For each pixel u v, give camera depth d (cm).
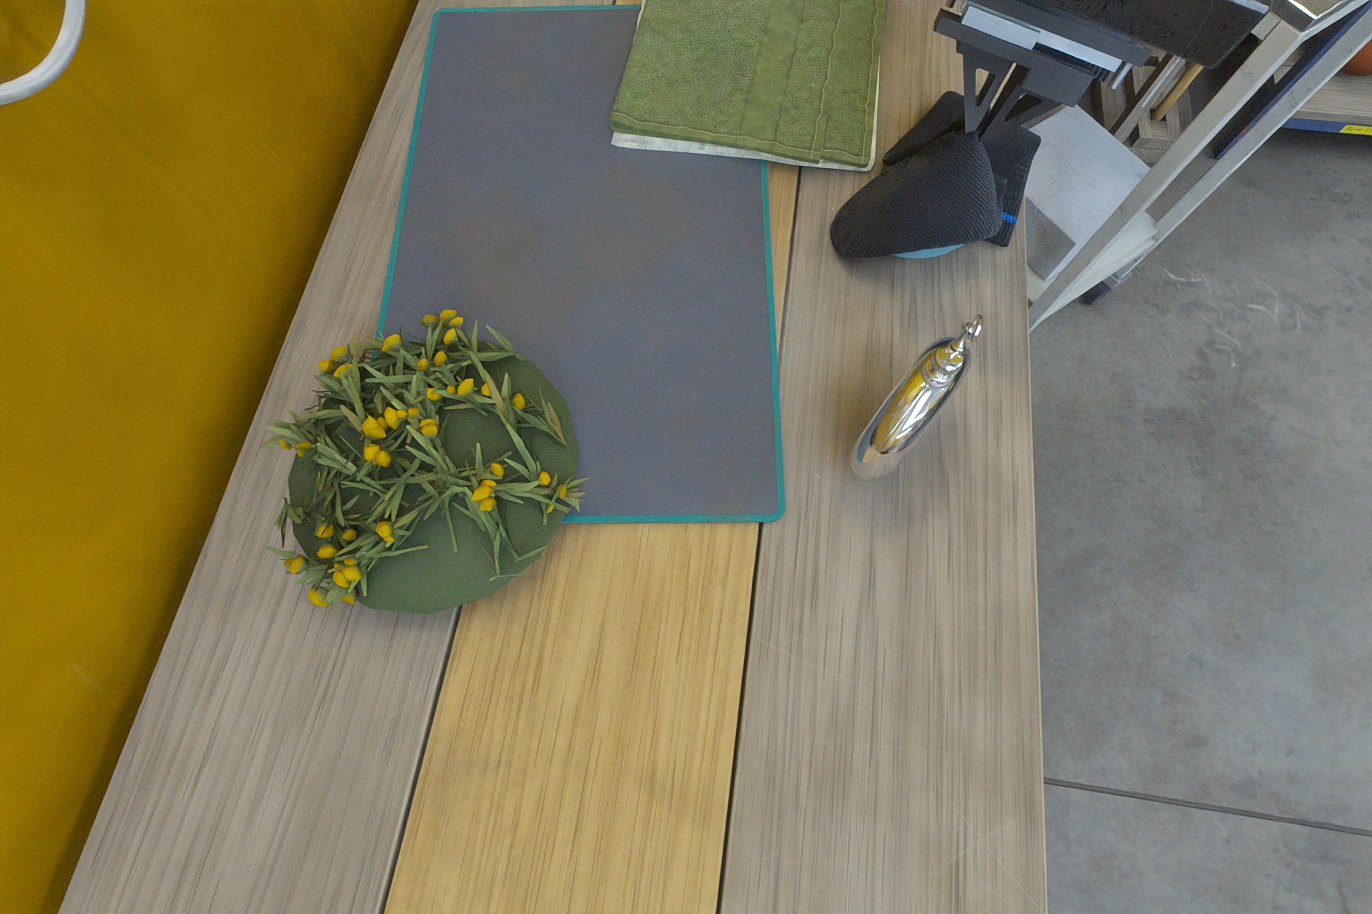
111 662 36.8
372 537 35.4
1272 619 114.4
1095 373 130.9
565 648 37.8
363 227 48.1
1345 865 101.9
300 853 34.6
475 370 40.6
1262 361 131.1
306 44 45.6
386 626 38.4
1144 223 116.4
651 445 41.6
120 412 35.4
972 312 44.8
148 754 36.4
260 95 42.1
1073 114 112.1
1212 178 103.9
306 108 46.4
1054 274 112.5
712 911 33.4
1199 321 134.4
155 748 36.4
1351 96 135.4
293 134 45.5
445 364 39.2
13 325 29.6
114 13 32.2
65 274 31.6
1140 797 106.0
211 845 34.8
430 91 52.0
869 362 43.7
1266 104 134.7
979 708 36.4
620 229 47.2
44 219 30.3
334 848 34.6
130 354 35.5
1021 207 47.6
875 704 36.5
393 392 38.2
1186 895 101.0
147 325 36.3
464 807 35.2
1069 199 106.2
